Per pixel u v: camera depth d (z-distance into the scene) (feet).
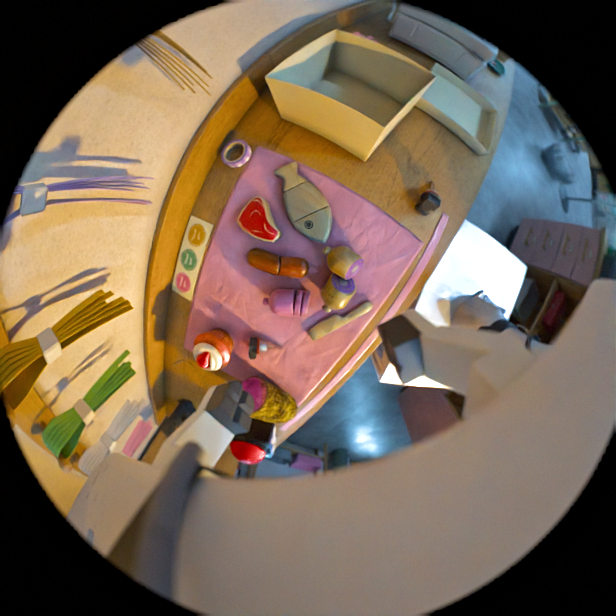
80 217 0.222
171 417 1.190
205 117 0.433
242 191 0.752
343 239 0.833
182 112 0.318
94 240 0.329
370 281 0.906
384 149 0.635
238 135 0.622
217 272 0.922
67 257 0.228
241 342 1.091
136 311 0.766
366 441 6.369
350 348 1.068
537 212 2.432
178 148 0.455
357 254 0.778
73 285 0.292
